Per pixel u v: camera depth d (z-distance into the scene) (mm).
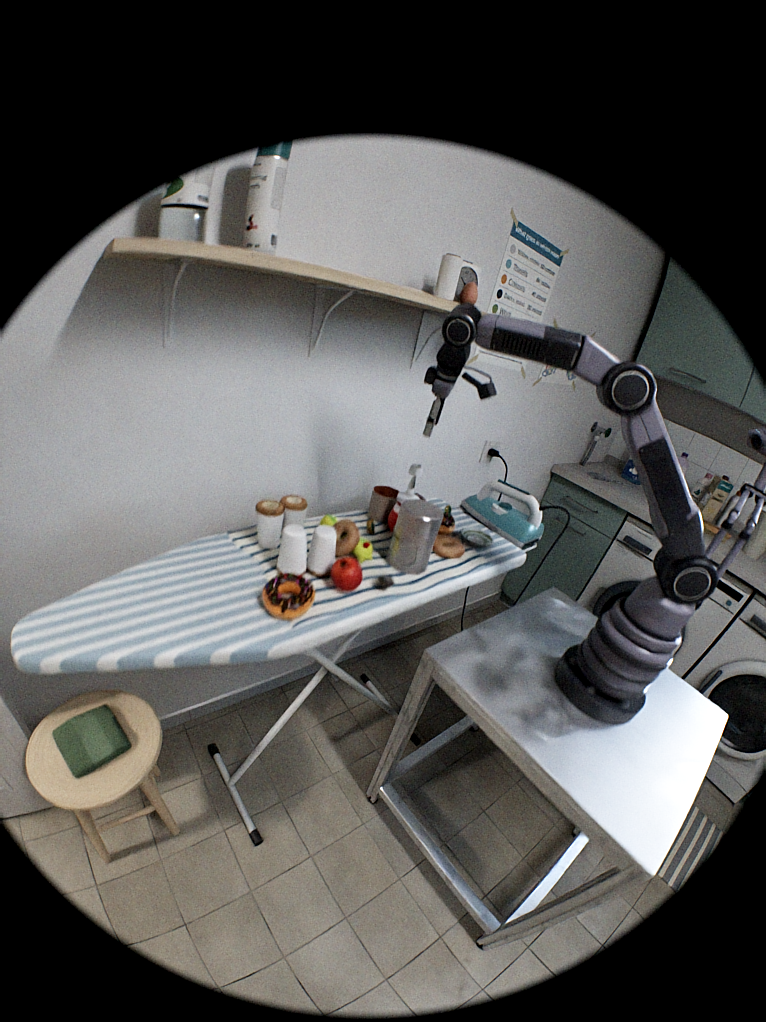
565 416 1687
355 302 876
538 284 1145
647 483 595
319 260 774
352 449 1129
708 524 1488
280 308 793
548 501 1968
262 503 795
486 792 1379
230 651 602
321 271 618
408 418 1181
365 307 897
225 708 1465
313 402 973
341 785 1311
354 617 717
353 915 994
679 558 625
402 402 1133
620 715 754
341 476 1163
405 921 1001
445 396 690
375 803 1281
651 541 1595
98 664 541
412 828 1105
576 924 1026
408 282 916
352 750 1428
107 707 890
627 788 655
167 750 1281
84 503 789
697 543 601
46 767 757
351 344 936
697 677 1532
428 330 1035
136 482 833
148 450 810
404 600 790
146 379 727
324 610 712
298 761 1353
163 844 1042
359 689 1239
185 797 1170
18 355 565
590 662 784
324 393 975
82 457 737
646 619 687
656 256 1391
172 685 1252
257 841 1088
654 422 547
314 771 1334
